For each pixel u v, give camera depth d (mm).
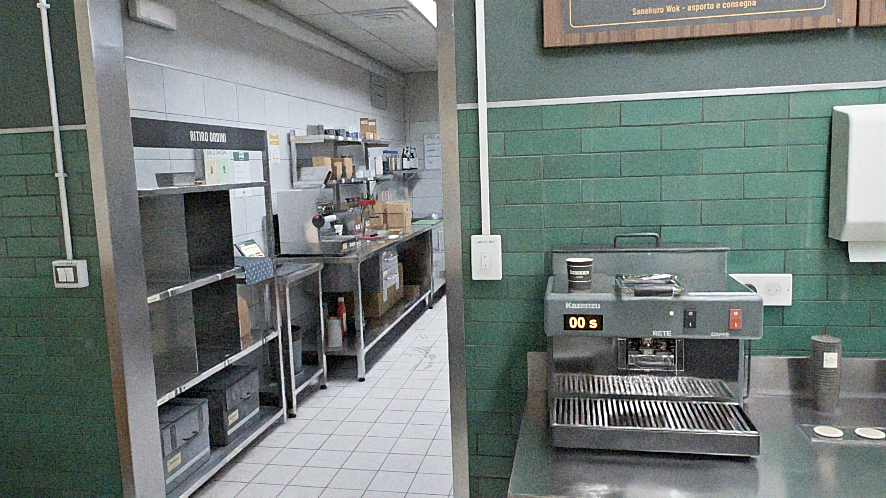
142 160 3355
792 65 1591
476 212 1782
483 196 1757
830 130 1590
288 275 3980
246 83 4448
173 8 3639
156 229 3028
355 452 3503
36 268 2075
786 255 1644
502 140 1744
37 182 2033
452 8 1721
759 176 1633
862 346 1637
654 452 1366
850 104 1574
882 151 1468
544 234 1753
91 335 2066
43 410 2137
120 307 2042
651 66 1652
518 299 1791
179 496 2888
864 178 1482
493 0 1706
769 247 1650
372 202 5713
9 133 2032
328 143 5926
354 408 4151
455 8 1727
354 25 5646
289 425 3907
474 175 1770
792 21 1548
